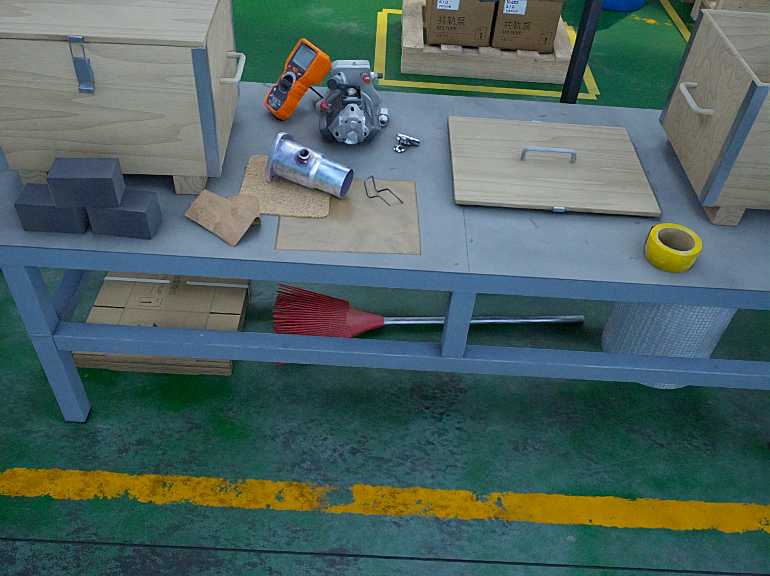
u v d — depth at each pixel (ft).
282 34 11.487
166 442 5.830
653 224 5.148
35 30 4.227
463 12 10.280
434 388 6.418
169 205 4.947
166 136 4.712
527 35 10.497
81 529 5.246
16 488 5.450
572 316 7.095
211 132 4.698
